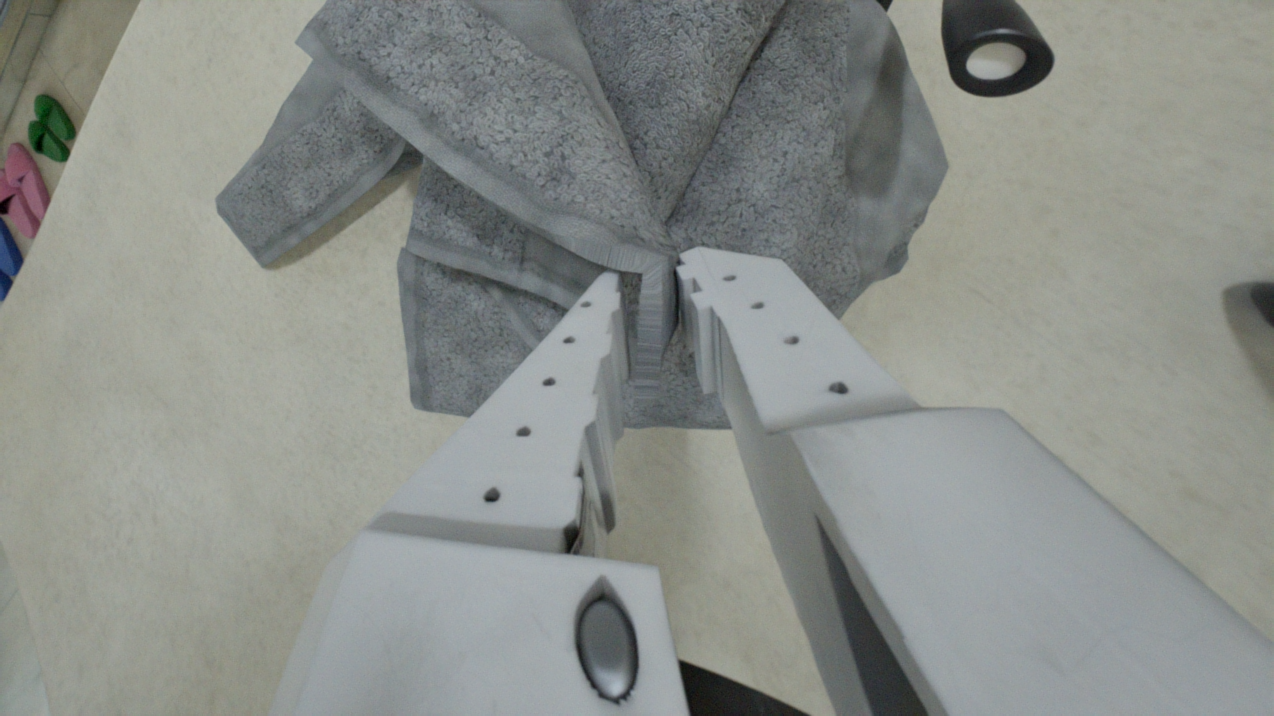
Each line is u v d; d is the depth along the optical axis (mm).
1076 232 146
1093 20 150
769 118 144
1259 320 138
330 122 203
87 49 1263
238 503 218
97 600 234
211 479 223
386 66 132
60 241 264
